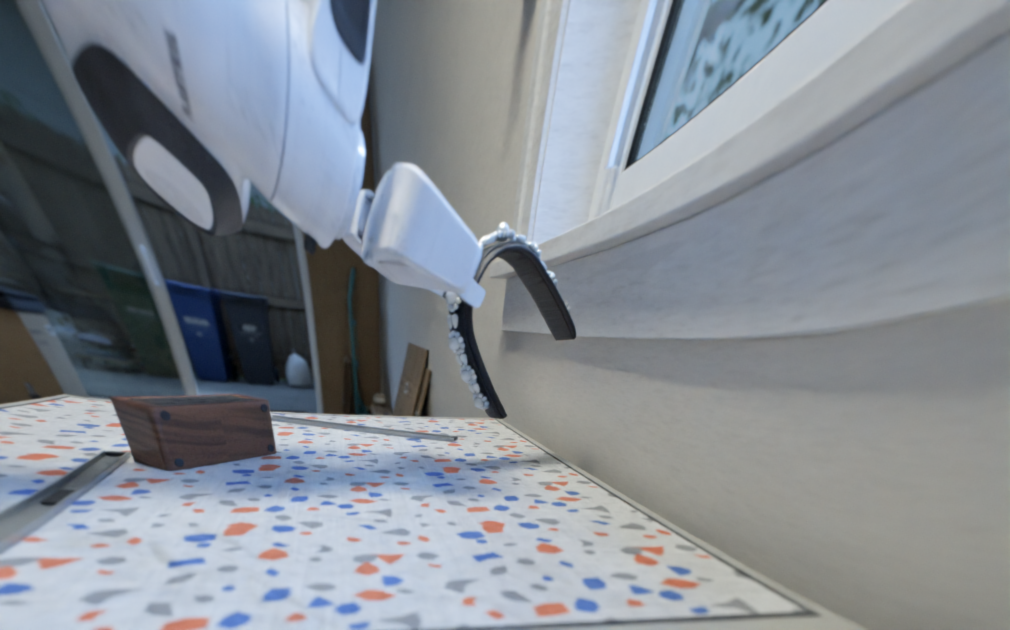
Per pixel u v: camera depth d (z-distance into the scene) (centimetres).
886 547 35.8
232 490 52.7
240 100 43.9
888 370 36.6
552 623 31.4
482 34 126.4
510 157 107.1
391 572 37.1
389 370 395.8
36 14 378.5
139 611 30.7
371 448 73.7
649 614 32.9
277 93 43.8
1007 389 32.4
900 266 35.7
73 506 45.7
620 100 85.3
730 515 48.0
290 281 717.4
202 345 679.4
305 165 45.6
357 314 413.9
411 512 49.4
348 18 44.9
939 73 37.3
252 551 39.3
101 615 30.2
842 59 38.9
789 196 43.3
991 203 33.4
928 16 35.5
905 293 35.1
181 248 693.0
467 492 56.3
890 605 35.7
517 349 103.8
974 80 36.0
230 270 705.6
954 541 33.1
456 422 96.7
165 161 48.4
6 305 367.6
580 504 53.7
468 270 47.9
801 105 40.4
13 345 378.6
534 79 92.5
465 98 139.8
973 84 36.0
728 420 48.1
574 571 38.5
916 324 36.0
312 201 47.1
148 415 54.4
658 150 78.8
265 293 720.2
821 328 38.9
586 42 87.6
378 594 33.9
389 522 46.6
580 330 72.9
